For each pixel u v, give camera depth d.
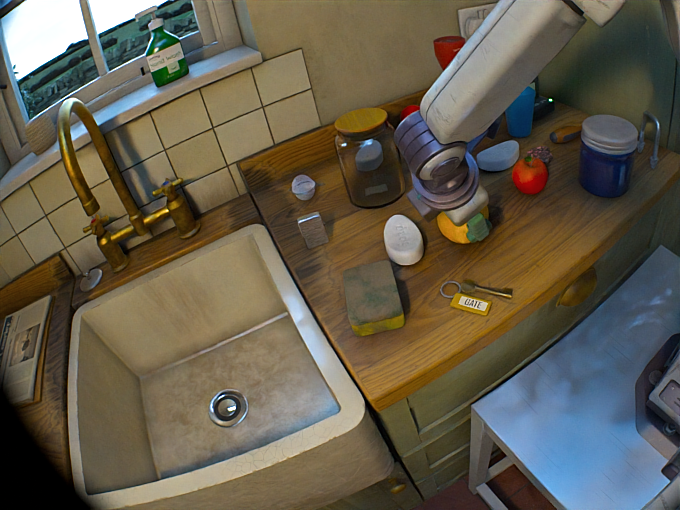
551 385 0.528
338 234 0.645
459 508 0.879
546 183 0.660
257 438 0.575
